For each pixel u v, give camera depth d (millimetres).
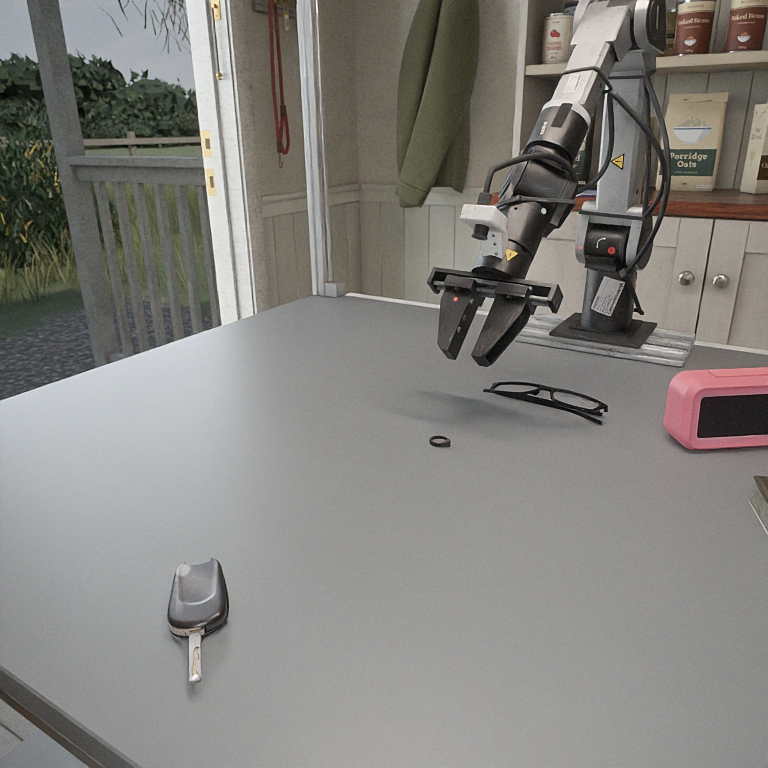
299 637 423
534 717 363
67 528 543
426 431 709
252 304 1865
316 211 1236
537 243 699
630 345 901
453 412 755
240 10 1611
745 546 508
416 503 573
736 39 1364
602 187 896
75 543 523
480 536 525
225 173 1758
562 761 338
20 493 598
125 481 616
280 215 1898
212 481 613
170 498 586
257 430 717
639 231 876
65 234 5336
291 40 1818
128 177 2373
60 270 4839
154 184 2318
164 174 2272
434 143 1774
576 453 656
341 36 2001
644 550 505
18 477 625
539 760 339
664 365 894
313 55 1135
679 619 434
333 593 463
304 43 1137
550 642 416
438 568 488
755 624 429
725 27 1524
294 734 355
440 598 456
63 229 5493
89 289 2680
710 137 1519
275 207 1866
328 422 734
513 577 477
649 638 418
